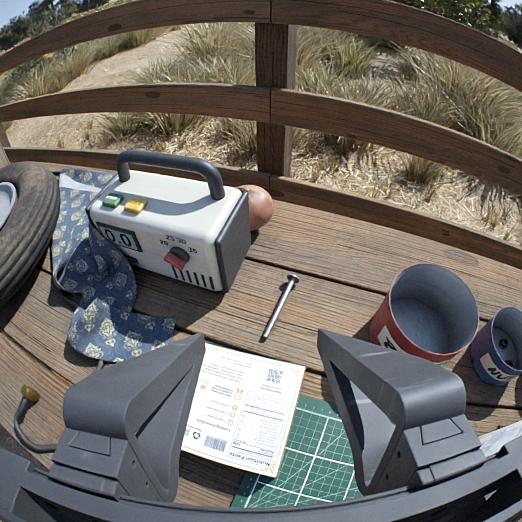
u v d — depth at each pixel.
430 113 2.364
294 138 2.114
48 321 0.408
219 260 0.373
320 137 2.279
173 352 0.108
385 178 1.987
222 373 0.337
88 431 0.063
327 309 0.431
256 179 1.280
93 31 0.867
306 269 0.472
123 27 0.847
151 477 0.072
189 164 0.354
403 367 0.083
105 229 0.394
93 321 0.372
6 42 38.623
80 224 0.484
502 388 0.340
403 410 0.065
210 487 0.287
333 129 0.999
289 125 1.041
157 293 0.445
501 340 0.378
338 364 0.114
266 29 0.802
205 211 0.373
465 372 0.363
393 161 2.119
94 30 0.863
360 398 0.108
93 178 0.607
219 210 0.374
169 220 0.365
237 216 0.384
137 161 0.372
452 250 0.496
